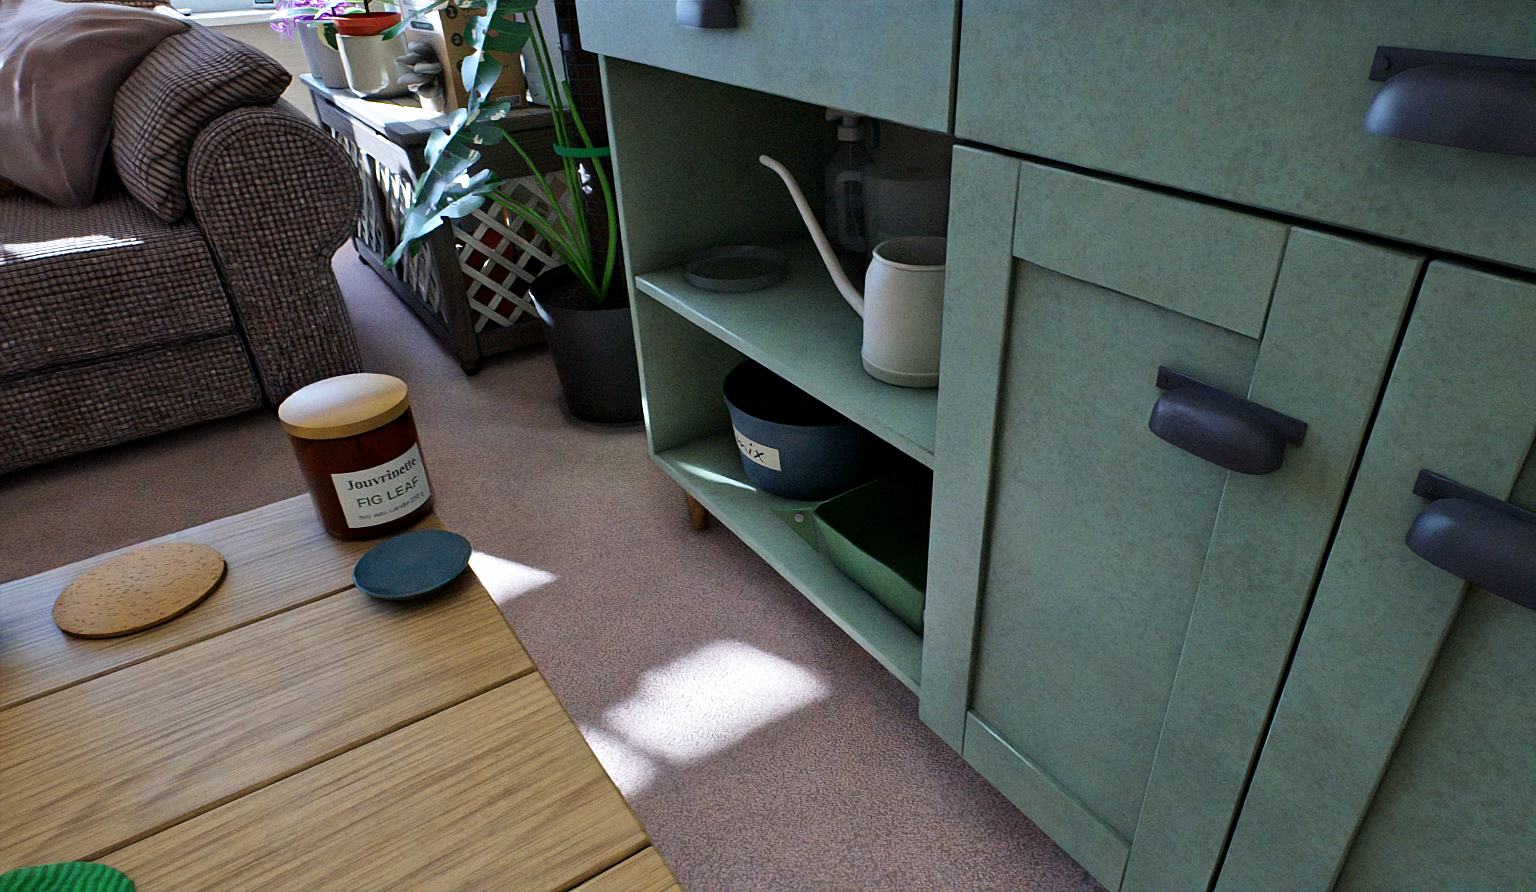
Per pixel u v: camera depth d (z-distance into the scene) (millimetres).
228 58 1601
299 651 579
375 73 1970
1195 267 528
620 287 1673
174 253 1578
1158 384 572
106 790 490
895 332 917
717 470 1351
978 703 864
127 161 1588
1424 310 436
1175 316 556
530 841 456
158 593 622
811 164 1337
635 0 960
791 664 1199
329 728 523
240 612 613
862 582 1083
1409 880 547
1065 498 683
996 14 586
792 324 1093
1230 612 585
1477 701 480
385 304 2343
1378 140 429
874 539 1175
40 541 1478
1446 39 395
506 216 2492
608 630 1264
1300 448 510
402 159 1798
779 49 784
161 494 1591
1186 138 507
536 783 487
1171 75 503
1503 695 469
